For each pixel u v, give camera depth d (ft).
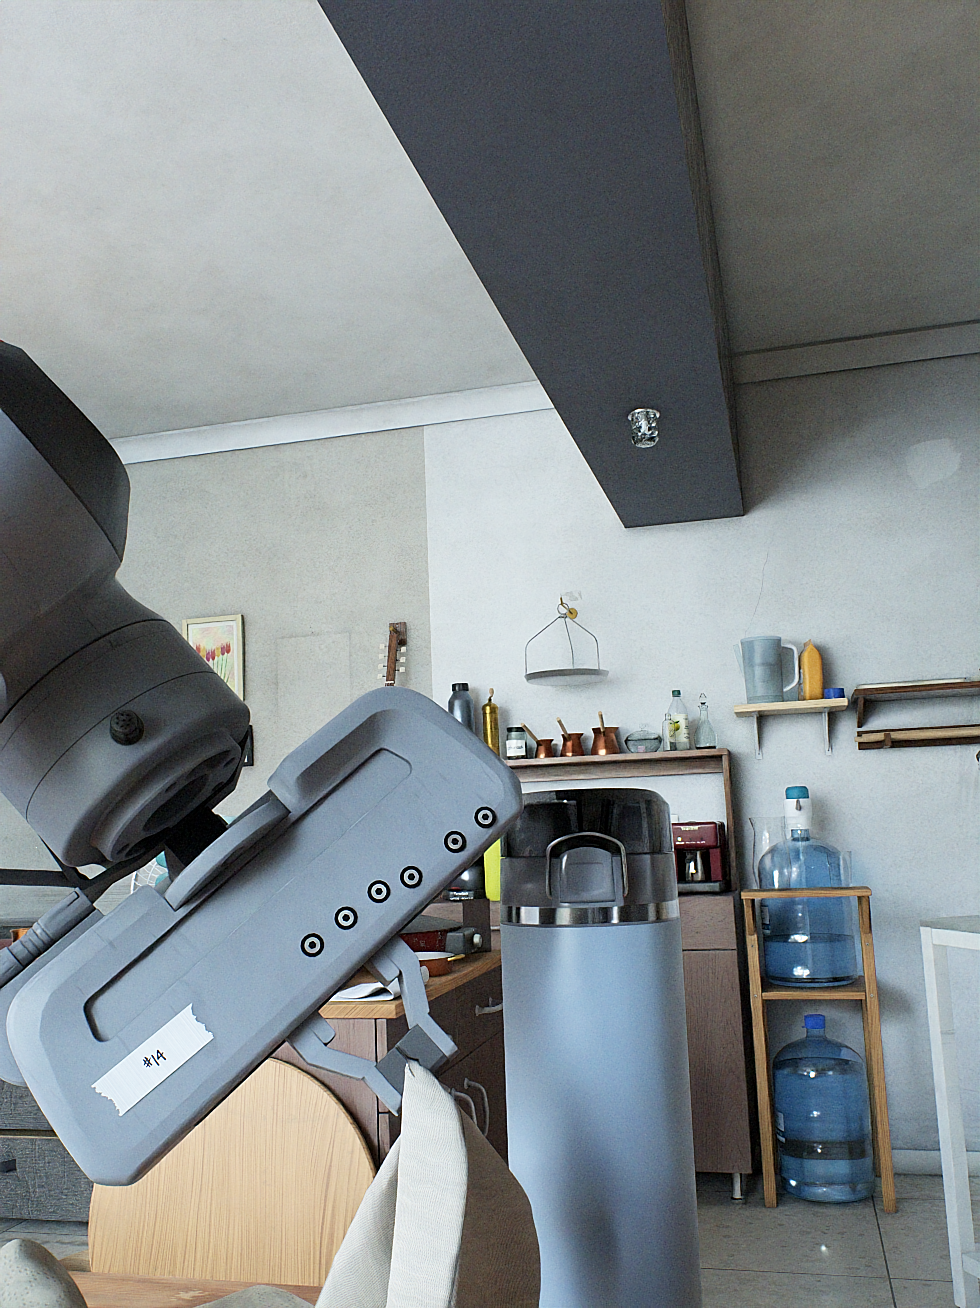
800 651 12.345
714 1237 9.895
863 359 12.515
